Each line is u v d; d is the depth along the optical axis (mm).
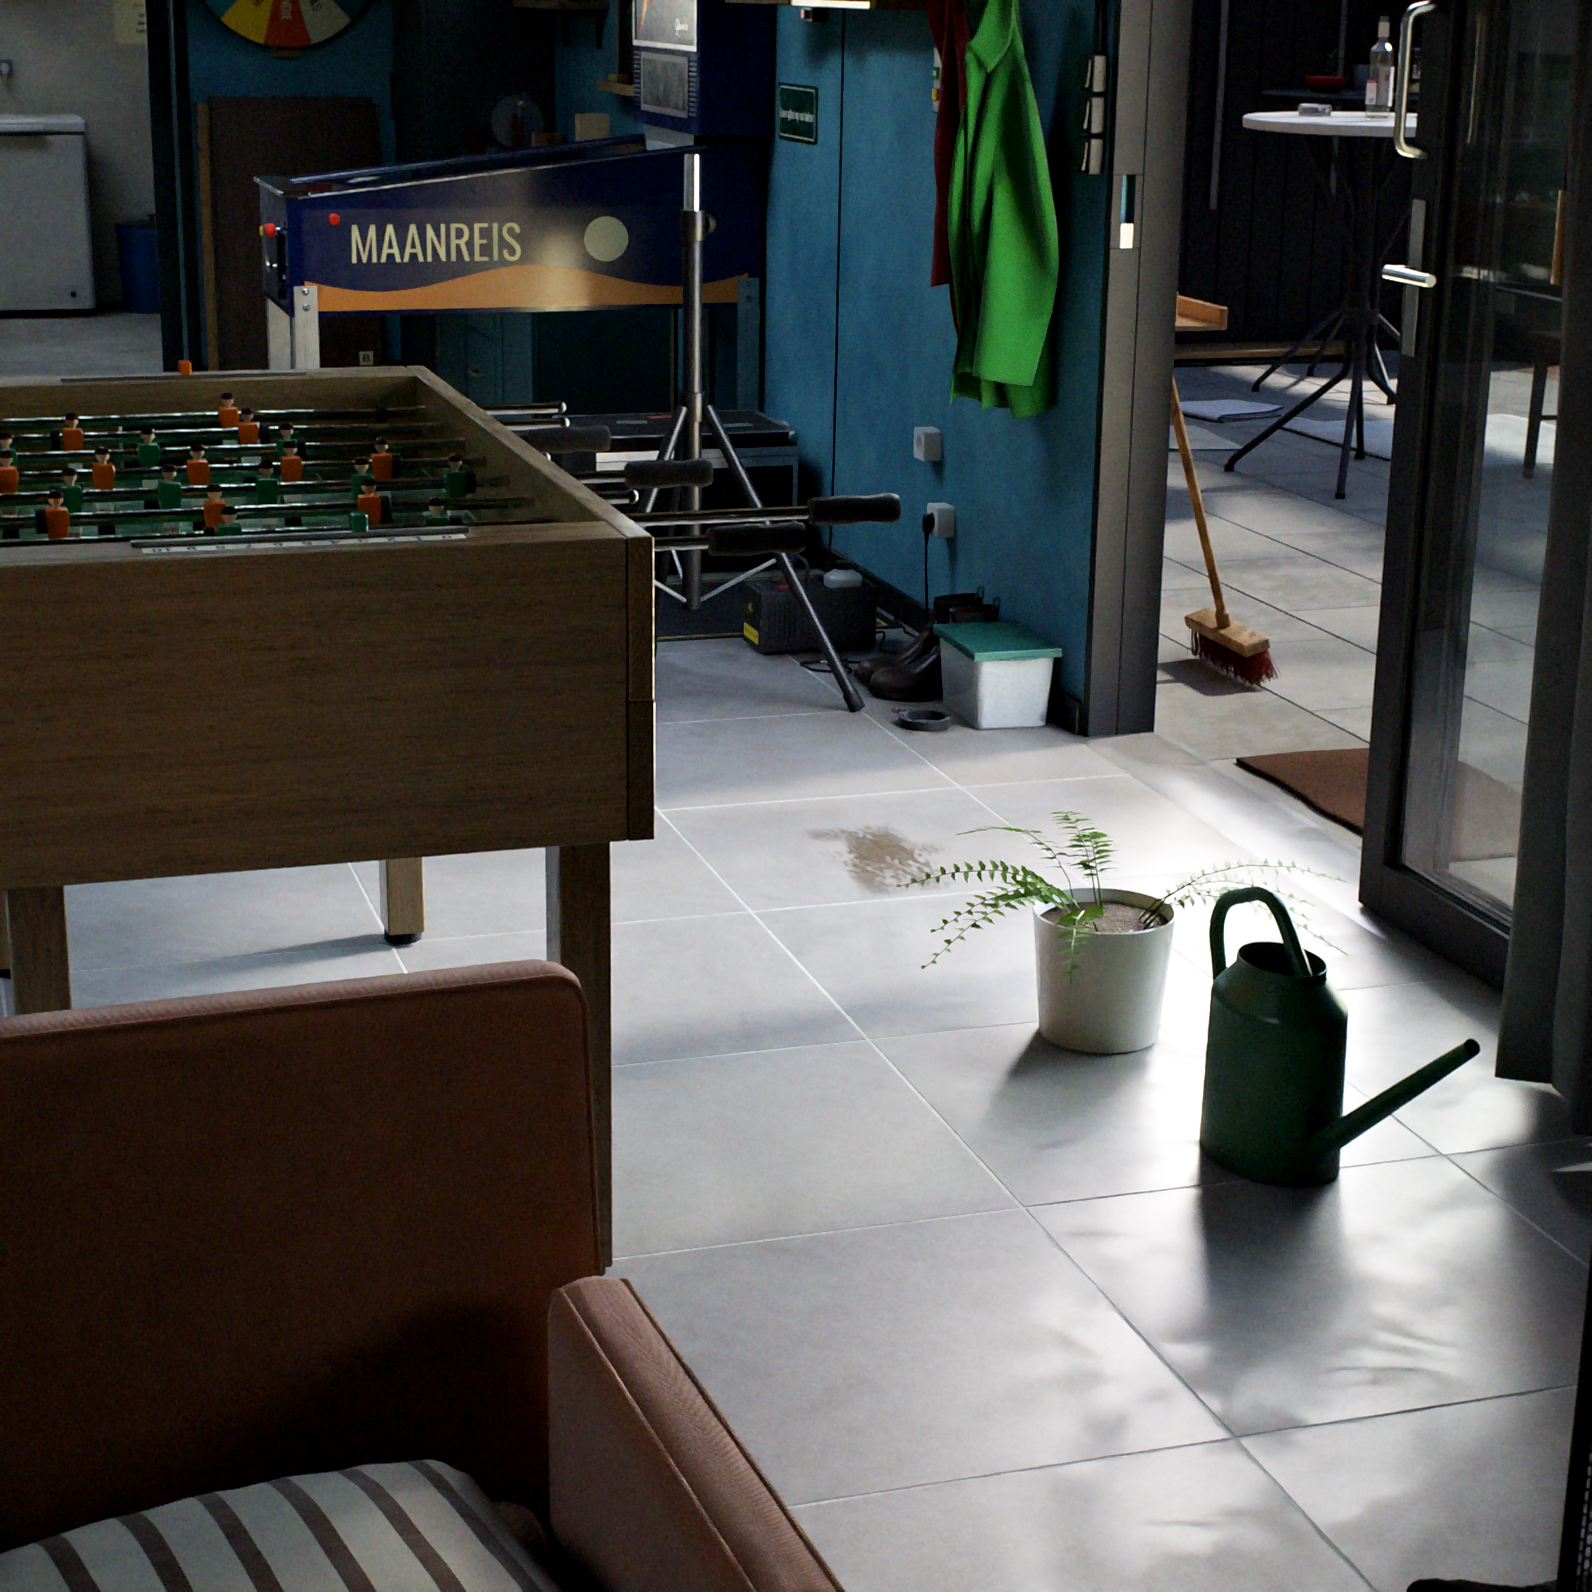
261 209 7633
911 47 6368
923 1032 4089
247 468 3624
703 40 7270
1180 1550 2749
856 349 6892
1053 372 5687
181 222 10167
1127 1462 2910
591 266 7415
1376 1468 2906
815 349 7204
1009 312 5585
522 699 3017
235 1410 1978
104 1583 1695
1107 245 5411
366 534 2985
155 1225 1943
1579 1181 3611
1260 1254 3390
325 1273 1990
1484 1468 2909
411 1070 1994
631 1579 1817
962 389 5819
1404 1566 2726
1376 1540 2771
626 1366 1860
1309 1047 3526
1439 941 4418
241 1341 1974
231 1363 1973
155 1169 1938
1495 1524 2803
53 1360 1929
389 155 10324
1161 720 5833
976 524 6193
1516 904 3787
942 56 5804
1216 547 7629
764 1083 3892
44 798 2890
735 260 7529
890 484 6723
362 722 2970
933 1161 3644
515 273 7359
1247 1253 3392
